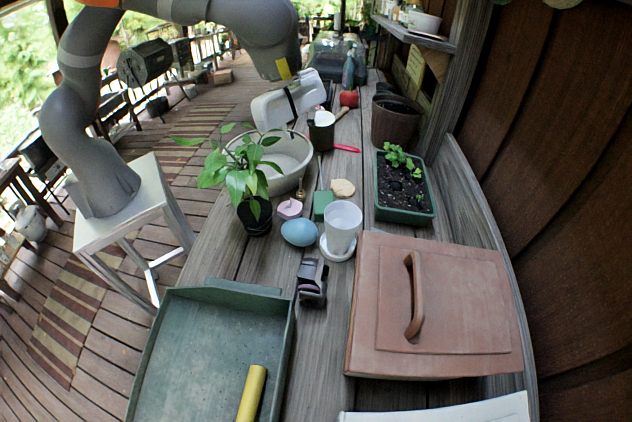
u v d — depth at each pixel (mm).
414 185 583
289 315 325
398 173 615
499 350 191
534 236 310
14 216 1126
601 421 85
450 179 579
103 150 564
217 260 482
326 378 347
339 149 754
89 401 765
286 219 556
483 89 468
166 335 367
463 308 225
